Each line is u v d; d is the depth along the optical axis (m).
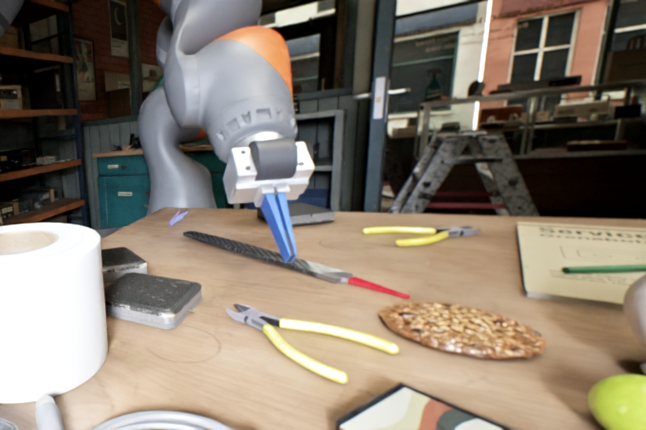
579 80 2.856
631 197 2.667
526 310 0.344
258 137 0.471
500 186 2.032
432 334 0.309
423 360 0.293
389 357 0.301
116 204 2.894
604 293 0.346
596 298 0.339
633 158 2.628
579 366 0.269
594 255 0.422
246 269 0.505
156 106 1.070
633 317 0.246
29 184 3.442
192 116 0.555
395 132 4.994
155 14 5.202
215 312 0.401
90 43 4.043
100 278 0.324
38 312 0.280
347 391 0.270
